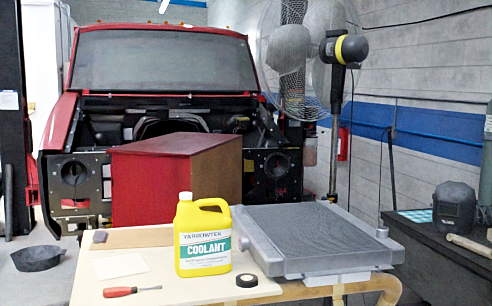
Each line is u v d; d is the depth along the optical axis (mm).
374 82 4882
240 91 4355
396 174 4518
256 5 9354
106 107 3827
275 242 1608
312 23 2678
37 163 3058
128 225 2233
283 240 1625
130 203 2211
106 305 1297
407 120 4314
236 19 11149
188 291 1391
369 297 3602
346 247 1565
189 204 1470
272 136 3741
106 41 5157
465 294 2358
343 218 1874
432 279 2618
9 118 4736
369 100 4995
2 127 4732
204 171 2265
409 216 2992
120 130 3865
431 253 2621
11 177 4750
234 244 1793
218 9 13384
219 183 2490
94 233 1816
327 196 2659
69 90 4040
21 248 4503
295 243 1595
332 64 2560
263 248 1521
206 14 15321
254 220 1849
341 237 1665
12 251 4422
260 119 4040
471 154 3507
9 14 4586
